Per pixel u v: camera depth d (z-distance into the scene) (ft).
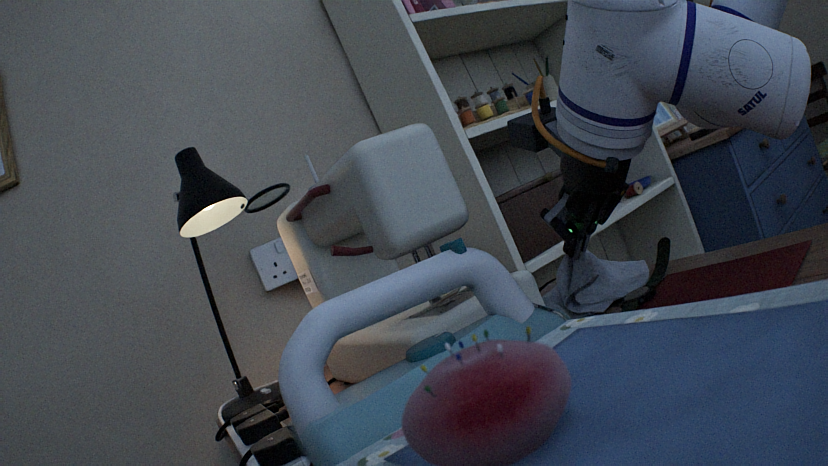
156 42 3.398
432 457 0.609
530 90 4.004
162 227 3.218
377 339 1.951
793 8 6.532
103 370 2.850
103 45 3.202
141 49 3.337
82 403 2.732
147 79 3.329
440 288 1.350
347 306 1.231
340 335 1.224
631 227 4.778
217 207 2.865
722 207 4.020
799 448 0.340
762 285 1.296
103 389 2.822
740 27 1.181
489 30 4.090
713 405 0.503
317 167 3.794
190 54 3.507
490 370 0.619
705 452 0.429
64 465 2.563
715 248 4.215
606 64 1.355
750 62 1.161
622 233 4.899
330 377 3.001
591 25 1.313
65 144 2.980
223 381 3.202
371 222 1.837
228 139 3.534
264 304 3.434
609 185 1.693
